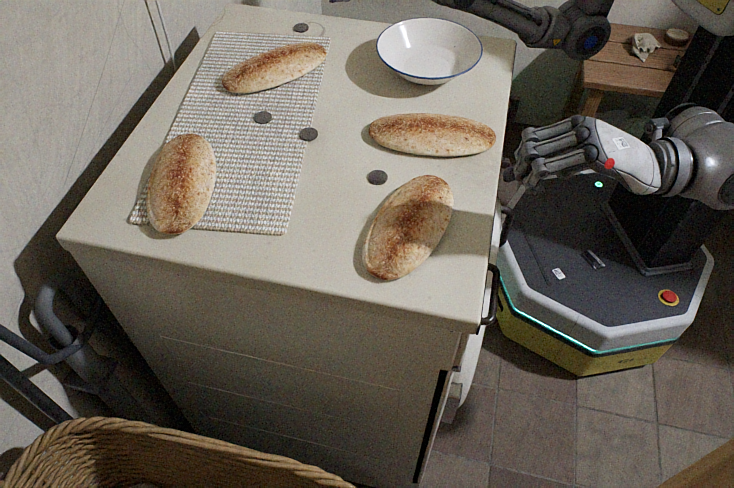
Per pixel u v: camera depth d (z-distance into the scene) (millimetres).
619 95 1974
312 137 830
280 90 905
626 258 1437
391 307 665
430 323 672
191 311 808
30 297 829
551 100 2054
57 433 770
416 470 1142
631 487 1342
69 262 900
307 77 926
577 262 1430
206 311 796
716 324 1612
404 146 807
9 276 780
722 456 134
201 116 866
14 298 797
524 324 1459
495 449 1397
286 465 742
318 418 1032
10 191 754
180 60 1118
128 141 837
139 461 856
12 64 718
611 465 1373
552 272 1411
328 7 1975
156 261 713
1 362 734
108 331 978
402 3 1898
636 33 1673
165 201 724
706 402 1470
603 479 1353
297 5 1734
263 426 1155
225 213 744
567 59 1915
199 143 799
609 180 1607
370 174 789
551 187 1591
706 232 1308
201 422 1240
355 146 829
